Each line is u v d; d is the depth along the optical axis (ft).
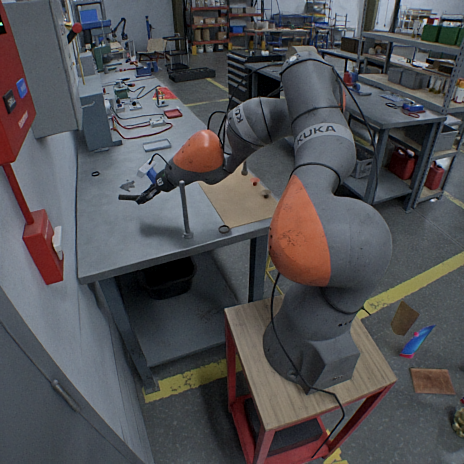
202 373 5.199
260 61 11.884
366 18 39.907
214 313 5.318
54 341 1.854
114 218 3.746
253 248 3.969
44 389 1.381
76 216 3.997
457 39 6.646
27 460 1.010
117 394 3.293
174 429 4.426
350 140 2.072
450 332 5.452
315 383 2.185
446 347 5.207
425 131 8.080
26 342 1.345
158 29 32.492
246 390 4.928
